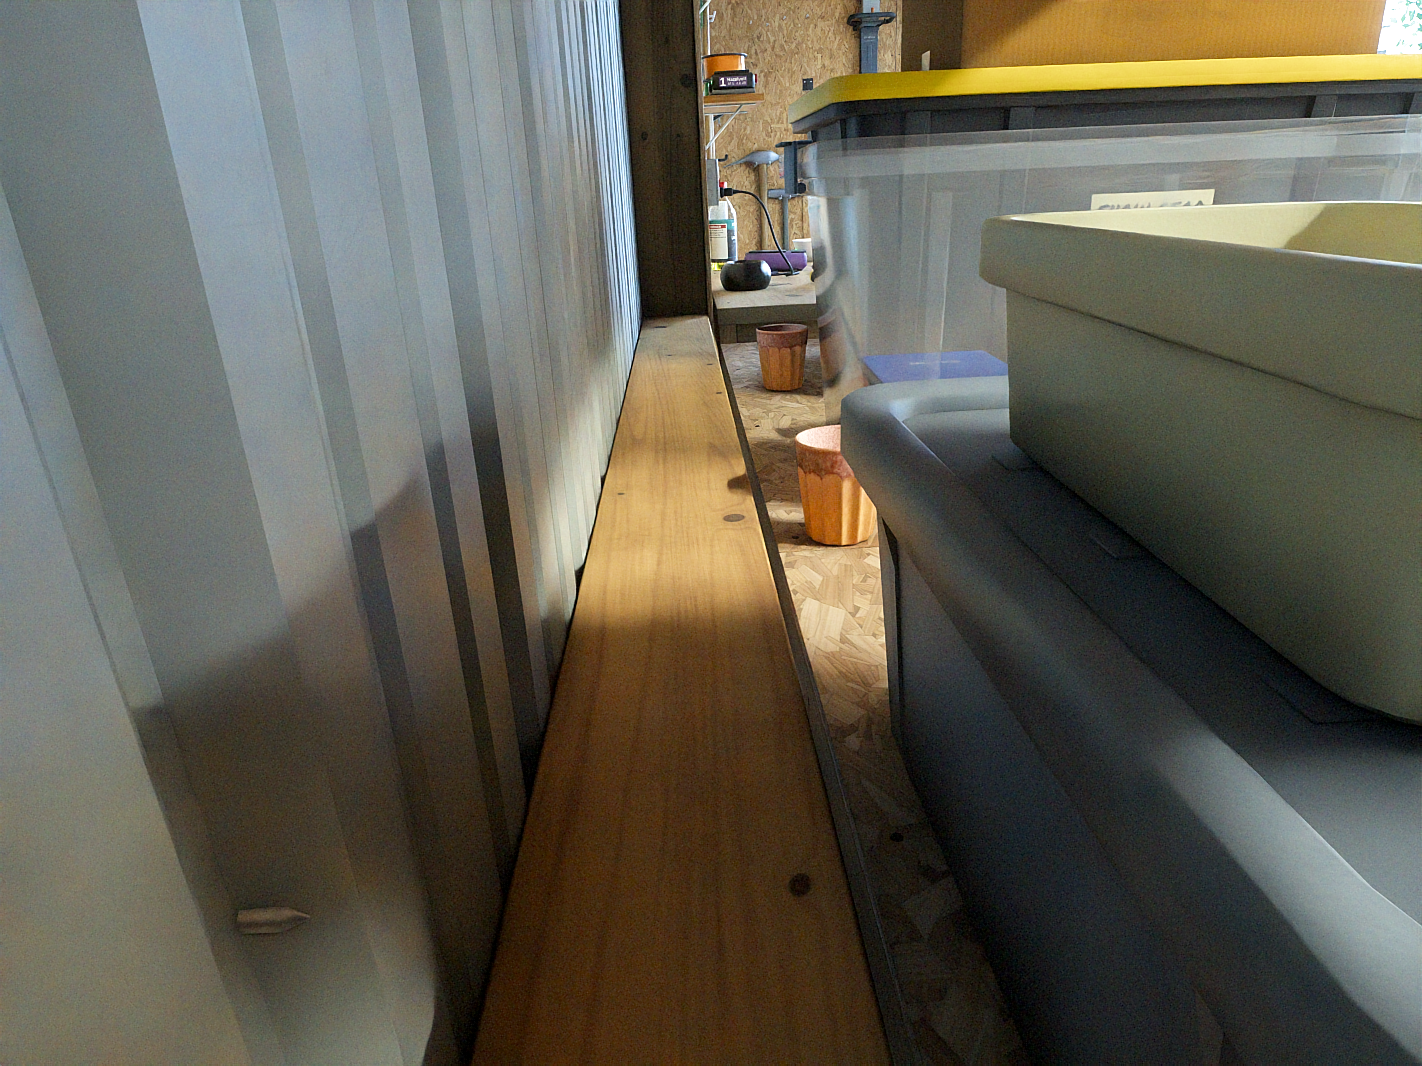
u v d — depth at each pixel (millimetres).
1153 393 264
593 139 978
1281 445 207
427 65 340
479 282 380
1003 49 1143
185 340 157
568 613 589
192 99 158
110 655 156
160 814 137
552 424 562
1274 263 190
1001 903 337
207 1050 145
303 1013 209
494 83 435
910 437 399
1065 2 1124
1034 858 291
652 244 1845
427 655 278
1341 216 381
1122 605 260
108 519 157
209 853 183
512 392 453
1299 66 1115
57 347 146
